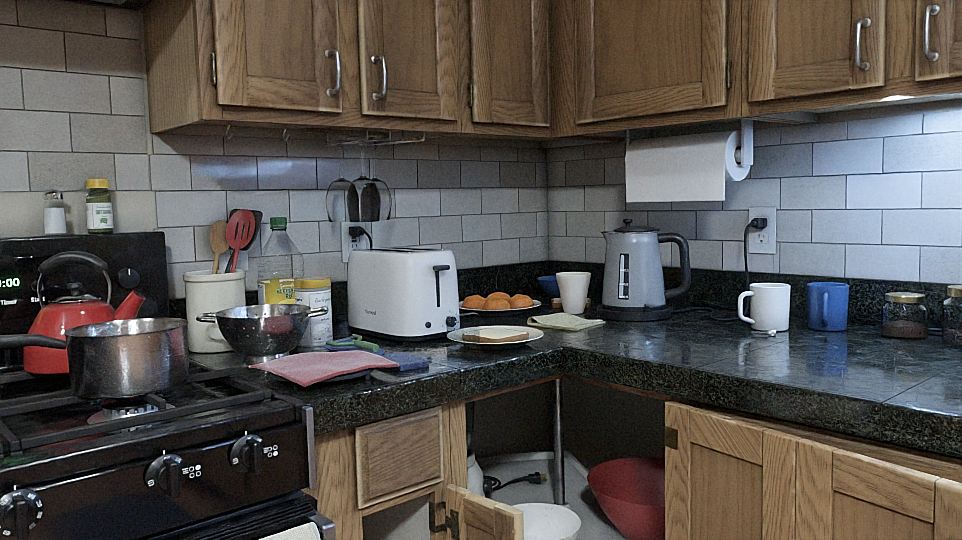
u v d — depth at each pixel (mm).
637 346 1470
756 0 1462
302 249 1802
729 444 1186
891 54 1305
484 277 2190
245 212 1663
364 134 1847
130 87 1527
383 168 1946
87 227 1440
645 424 2128
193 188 1621
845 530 1032
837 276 1699
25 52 1401
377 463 1218
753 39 1473
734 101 1535
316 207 1822
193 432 985
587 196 2239
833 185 1691
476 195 2165
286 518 1049
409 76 1606
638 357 1370
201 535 981
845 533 1032
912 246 1576
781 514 1112
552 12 1893
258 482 1037
